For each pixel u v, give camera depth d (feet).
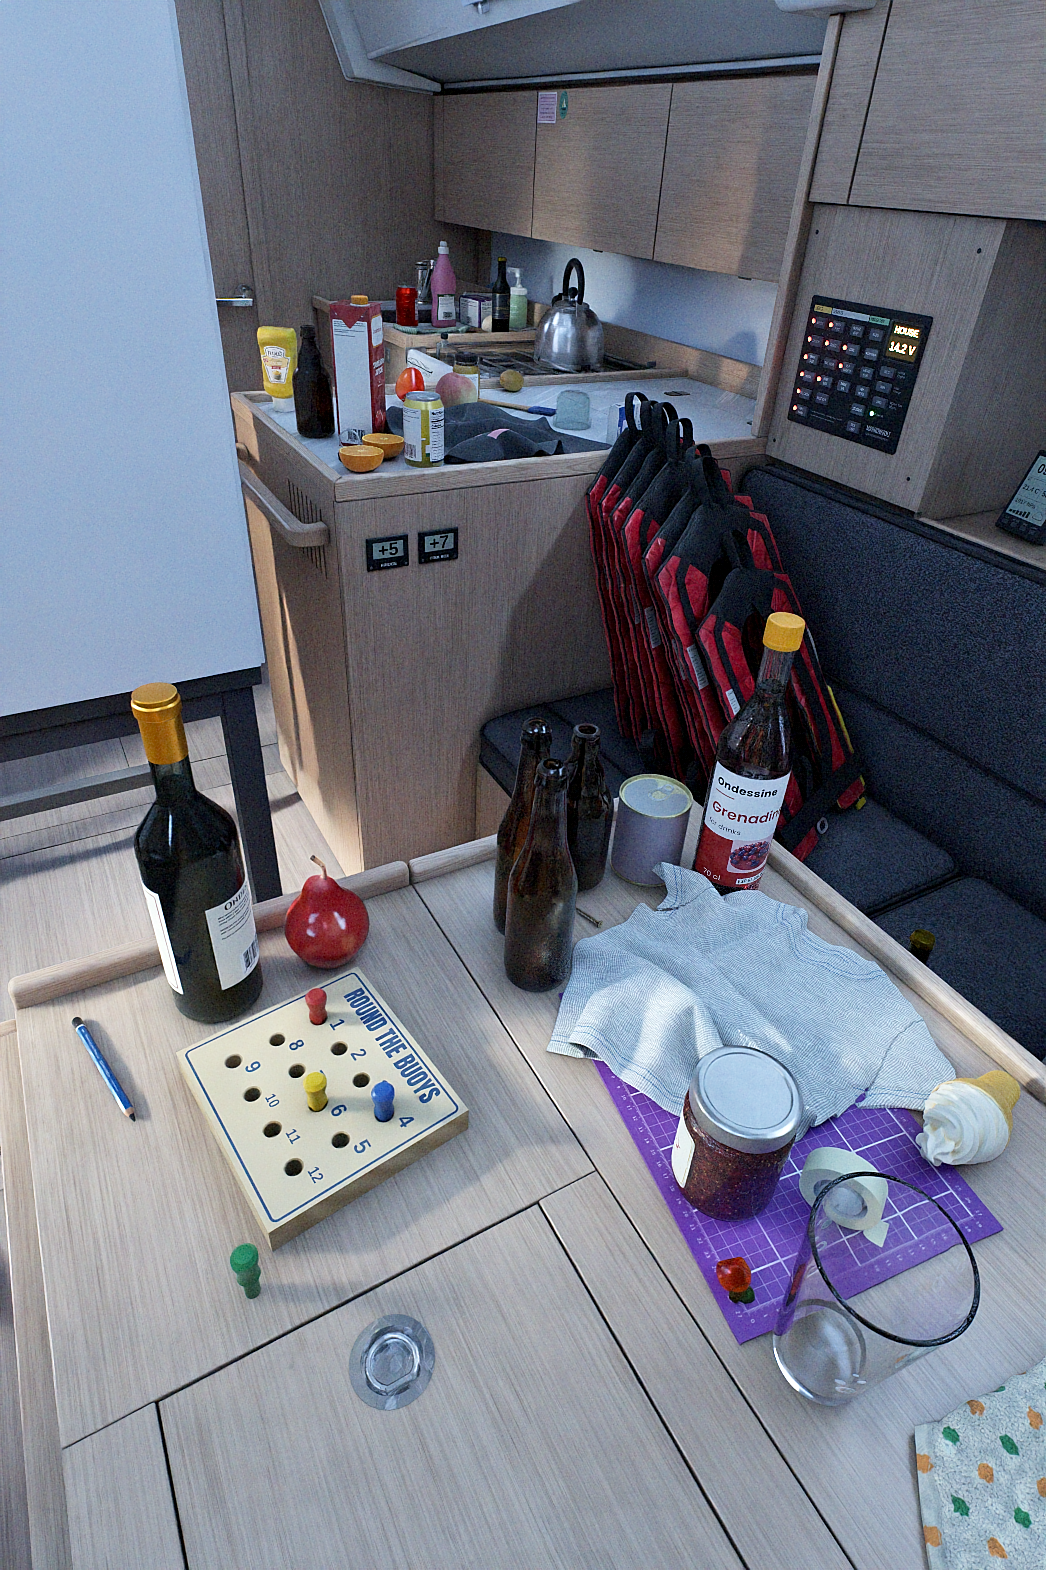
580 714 5.584
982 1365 1.829
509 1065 2.368
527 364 8.325
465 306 8.993
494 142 8.595
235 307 9.518
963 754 4.581
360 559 4.627
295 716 6.495
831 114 4.569
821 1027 2.492
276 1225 1.907
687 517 4.423
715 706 4.325
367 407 4.946
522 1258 1.953
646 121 6.739
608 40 6.394
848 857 4.531
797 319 5.138
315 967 2.616
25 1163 2.157
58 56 2.165
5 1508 3.401
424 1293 1.883
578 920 2.840
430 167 9.737
